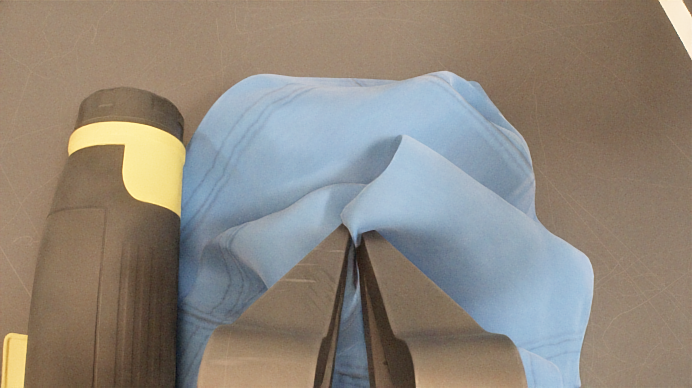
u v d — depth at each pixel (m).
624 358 0.195
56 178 0.203
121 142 0.160
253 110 0.178
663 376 0.193
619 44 0.254
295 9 0.243
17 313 0.183
